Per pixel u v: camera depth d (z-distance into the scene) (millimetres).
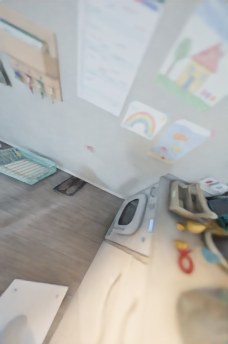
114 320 297
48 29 377
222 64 303
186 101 396
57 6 328
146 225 527
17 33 399
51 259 732
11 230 762
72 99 555
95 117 591
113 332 281
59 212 980
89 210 1110
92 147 807
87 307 434
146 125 521
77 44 380
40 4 338
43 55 392
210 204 677
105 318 326
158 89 398
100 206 1198
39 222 863
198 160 572
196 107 398
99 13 307
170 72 352
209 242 429
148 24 292
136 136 593
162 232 394
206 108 389
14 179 1044
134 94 438
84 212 1073
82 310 447
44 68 421
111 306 339
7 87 647
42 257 722
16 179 1051
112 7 292
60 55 424
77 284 694
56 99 579
